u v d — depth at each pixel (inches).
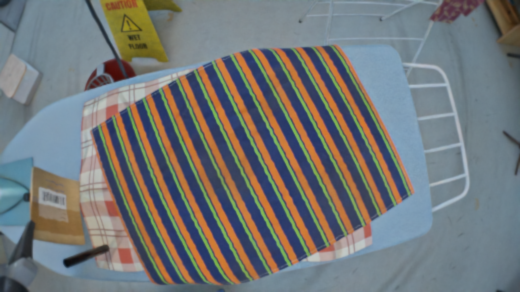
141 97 17.96
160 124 17.67
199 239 16.65
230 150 17.42
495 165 52.05
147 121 17.70
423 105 53.90
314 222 16.83
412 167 17.40
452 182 51.56
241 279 16.59
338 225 16.82
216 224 16.82
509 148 52.68
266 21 56.26
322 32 55.97
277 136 17.57
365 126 17.72
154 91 17.97
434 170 51.94
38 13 58.41
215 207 16.97
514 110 54.26
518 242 48.89
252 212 16.92
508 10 54.26
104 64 44.53
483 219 50.21
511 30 48.60
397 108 17.96
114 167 17.26
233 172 17.26
